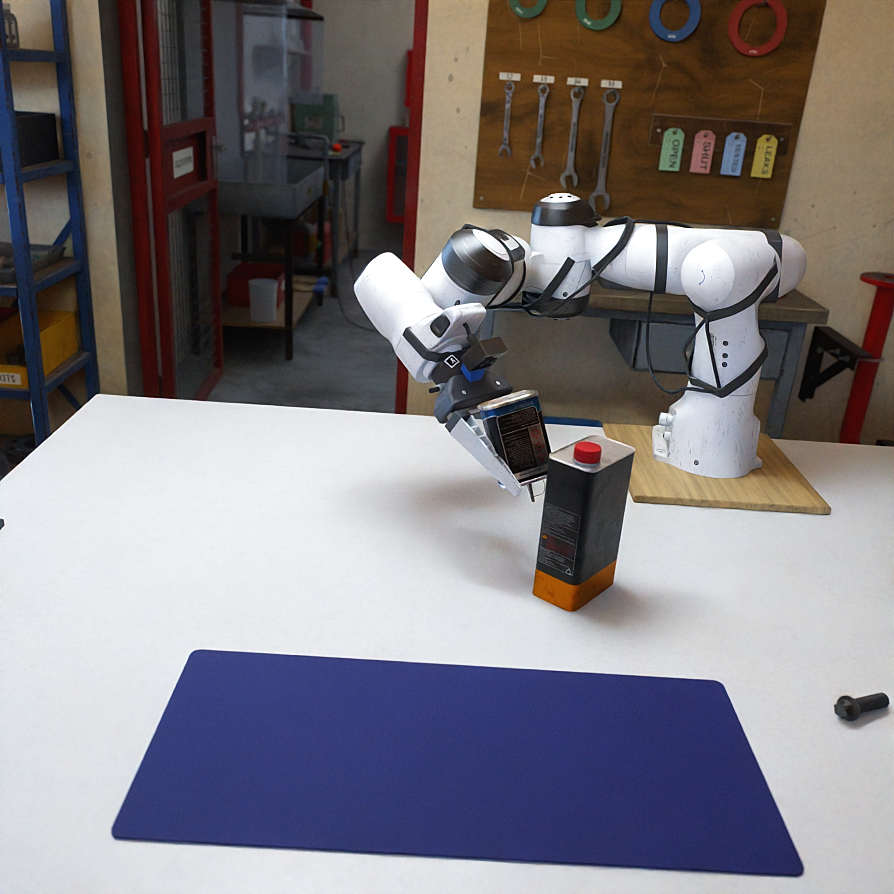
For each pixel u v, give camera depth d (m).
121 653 0.961
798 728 0.924
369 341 4.861
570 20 2.552
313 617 1.048
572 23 2.555
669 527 1.327
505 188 2.733
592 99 2.633
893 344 2.936
